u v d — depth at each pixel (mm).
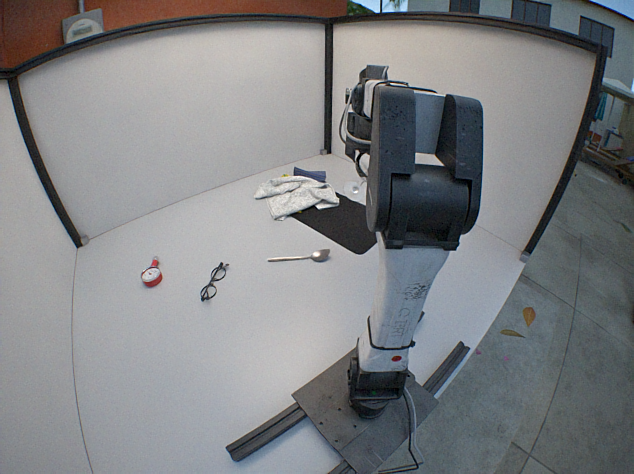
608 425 642
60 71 488
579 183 3141
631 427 541
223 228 872
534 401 912
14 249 360
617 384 801
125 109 710
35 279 420
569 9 4787
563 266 1656
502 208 777
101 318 554
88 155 694
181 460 330
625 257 1681
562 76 446
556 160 565
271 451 363
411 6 9965
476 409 946
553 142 553
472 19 546
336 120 1272
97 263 721
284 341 546
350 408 390
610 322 1158
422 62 779
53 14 516
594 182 3292
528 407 896
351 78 1070
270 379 475
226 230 863
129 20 799
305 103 1177
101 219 830
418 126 212
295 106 1154
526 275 1608
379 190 191
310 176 1150
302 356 518
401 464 802
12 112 404
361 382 320
